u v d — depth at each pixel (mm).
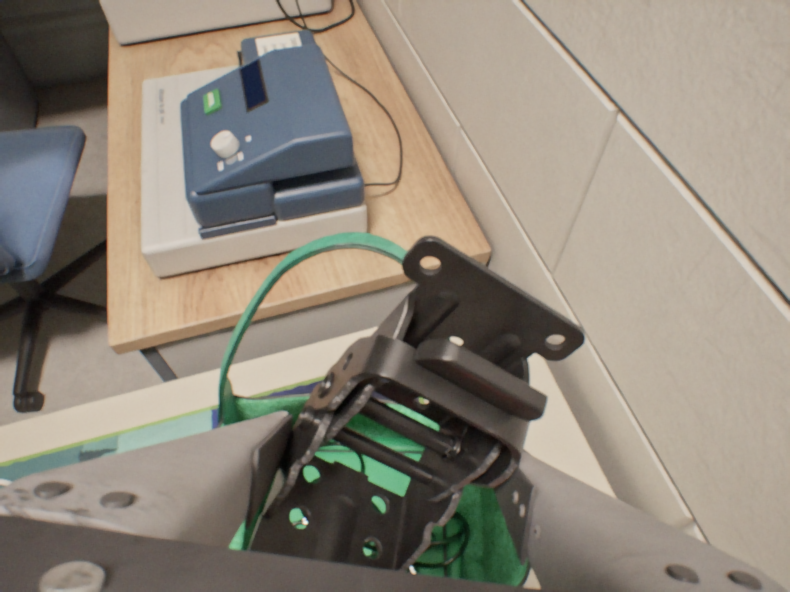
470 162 673
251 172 539
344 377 126
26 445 495
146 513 75
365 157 759
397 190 722
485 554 376
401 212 699
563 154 460
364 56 907
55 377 1340
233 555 60
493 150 598
